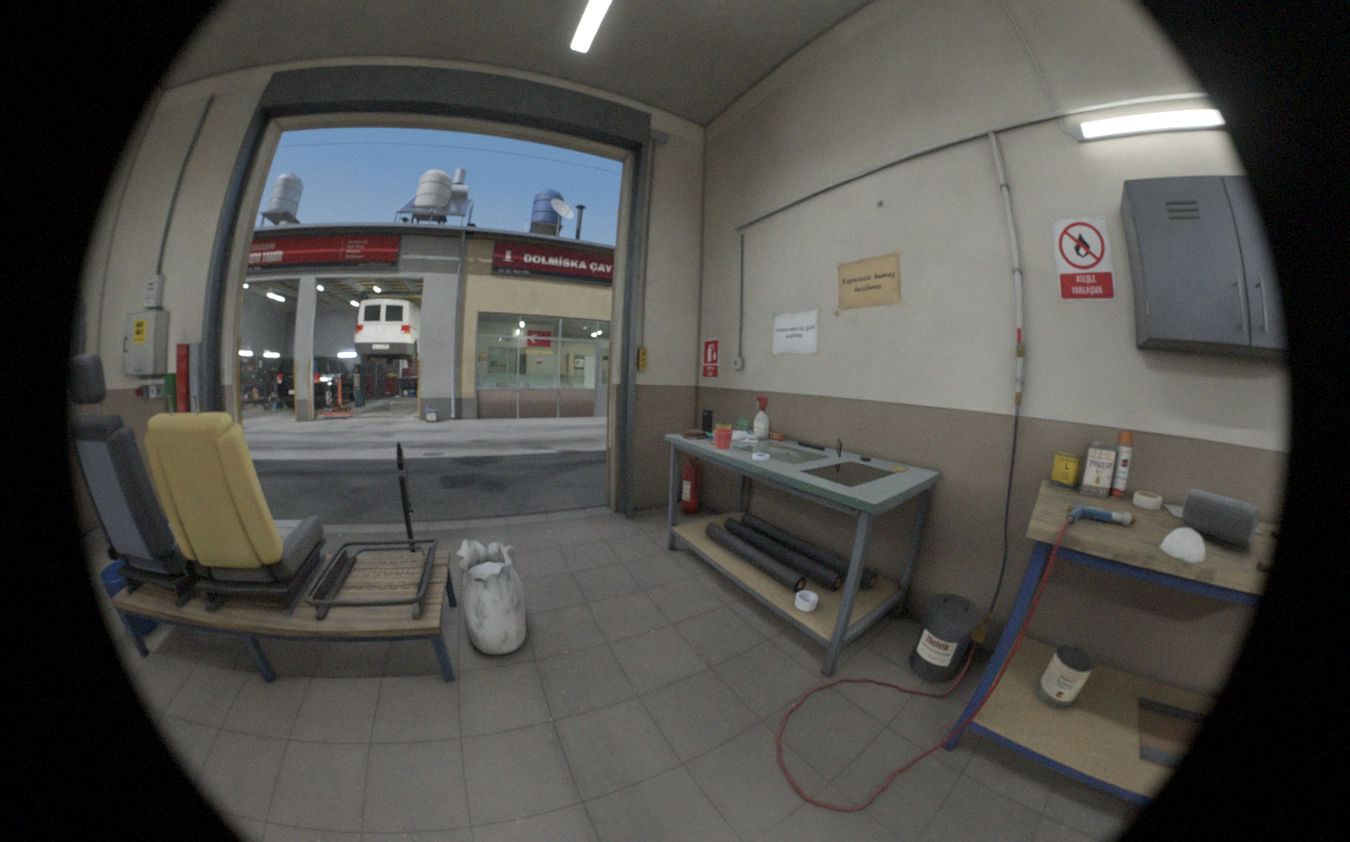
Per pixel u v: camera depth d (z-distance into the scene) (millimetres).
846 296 1795
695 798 624
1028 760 431
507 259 7736
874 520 1650
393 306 8388
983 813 345
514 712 867
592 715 919
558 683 1047
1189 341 327
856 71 1449
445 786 511
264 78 785
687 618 1533
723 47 1863
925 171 1269
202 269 931
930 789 502
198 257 886
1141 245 424
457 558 1823
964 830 324
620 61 2032
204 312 934
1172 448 449
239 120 788
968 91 939
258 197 1177
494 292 7731
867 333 1696
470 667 1025
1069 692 455
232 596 551
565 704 950
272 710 420
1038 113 696
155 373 698
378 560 1171
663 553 2207
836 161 1732
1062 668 510
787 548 1764
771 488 2358
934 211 1276
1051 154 717
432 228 6442
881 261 1578
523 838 431
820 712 921
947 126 1099
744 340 2600
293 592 719
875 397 1668
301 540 833
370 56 1288
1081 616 671
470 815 450
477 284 7485
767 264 2347
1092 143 540
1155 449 513
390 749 552
